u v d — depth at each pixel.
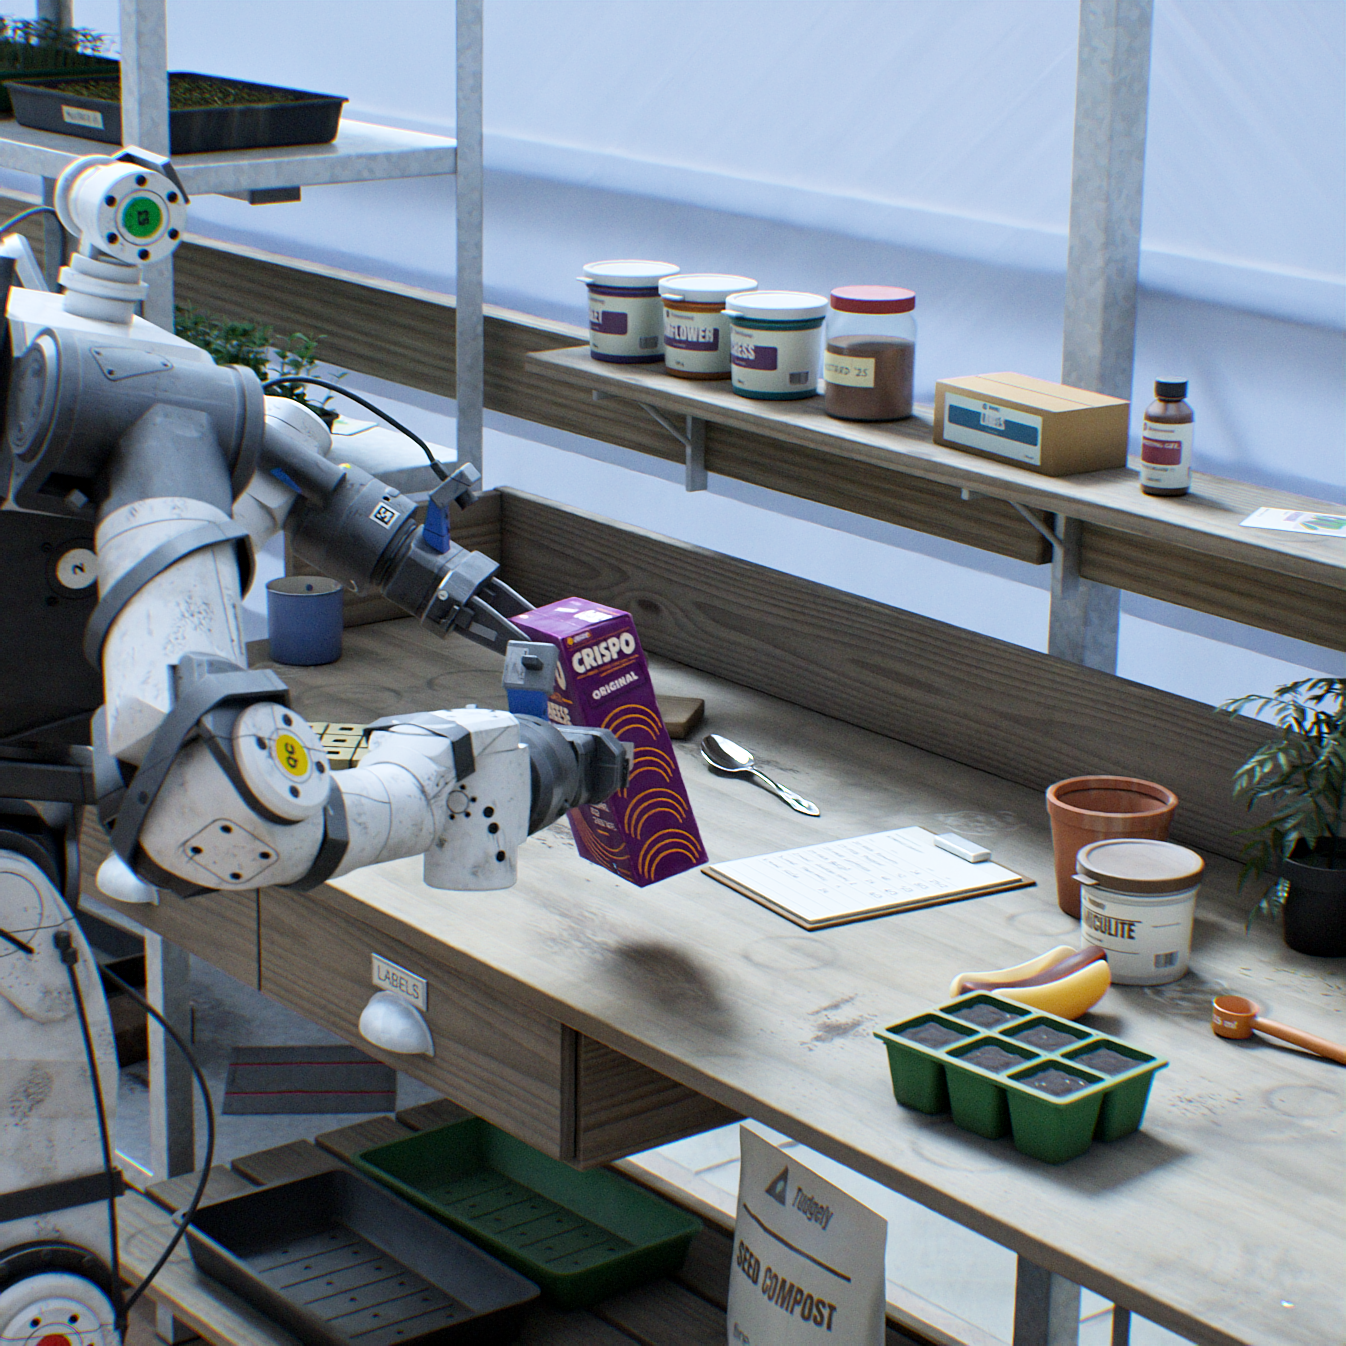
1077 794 2.824
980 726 3.164
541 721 2.387
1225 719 2.911
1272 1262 2.159
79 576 2.301
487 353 3.830
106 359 2.139
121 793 2.052
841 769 3.172
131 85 3.422
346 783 2.127
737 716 3.337
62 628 2.313
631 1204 3.509
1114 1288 2.140
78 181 2.379
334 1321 3.317
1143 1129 2.363
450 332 3.882
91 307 2.356
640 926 2.747
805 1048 2.498
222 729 2.018
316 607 3.467
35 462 2.131
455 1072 2.765
